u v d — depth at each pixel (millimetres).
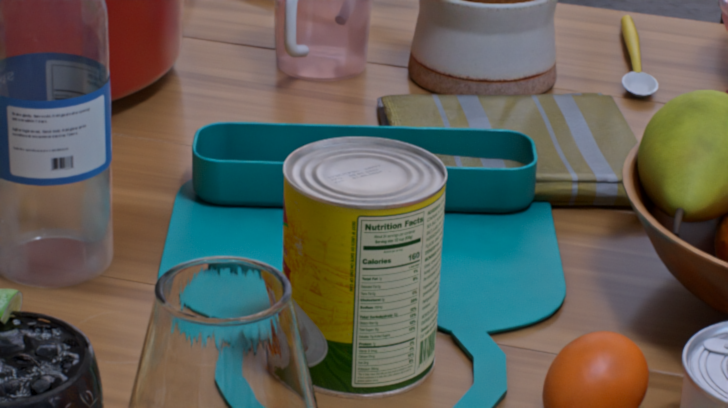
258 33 1256
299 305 827
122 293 915
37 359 643
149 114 1122
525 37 1148
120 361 856
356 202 796
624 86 1176
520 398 840
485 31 1139
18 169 885
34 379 630
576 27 1291
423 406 830
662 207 899
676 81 1204
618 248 981
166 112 1126
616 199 1019
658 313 918
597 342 802
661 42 1270
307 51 1165
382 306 813
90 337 875
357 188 810
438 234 821
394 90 1172
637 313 917
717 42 1274
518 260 955
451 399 837
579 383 790
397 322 820
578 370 793
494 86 1152
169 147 1078
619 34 1281
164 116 1120
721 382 778
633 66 1207
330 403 830
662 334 898
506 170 988
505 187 993
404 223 798
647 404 839
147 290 919
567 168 1029
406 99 1120
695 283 873
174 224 982
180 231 974
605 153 1057
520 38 1146
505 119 1100
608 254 974
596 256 972
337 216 794
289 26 1135
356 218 792
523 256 959
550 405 796
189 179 1039
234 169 989
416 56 1177
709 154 892
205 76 1181
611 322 907
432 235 814
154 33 1114
